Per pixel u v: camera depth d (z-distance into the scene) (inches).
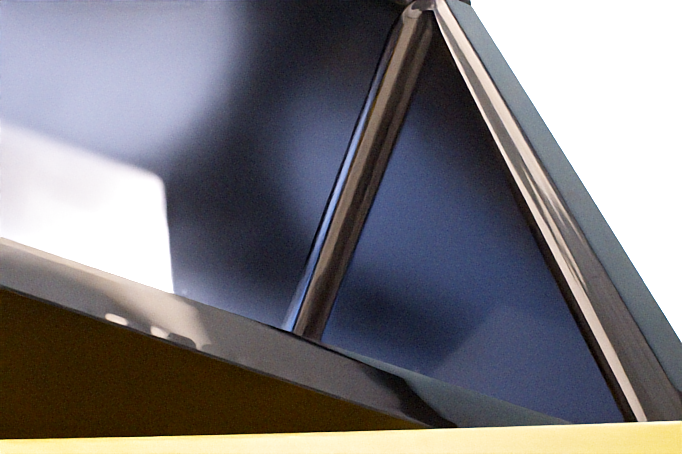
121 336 3.39
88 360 3.40
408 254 6.45
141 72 7.17
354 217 7.36
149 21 7.11
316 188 7.43
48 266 3.49
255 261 7.50
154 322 3.46
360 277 7.00
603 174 21.86
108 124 7.23
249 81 7.24
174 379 3.43
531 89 22.11
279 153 7.36
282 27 7.19
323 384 3.51
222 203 7.40
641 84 21.17
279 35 7.19
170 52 7.16
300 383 3.47
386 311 6.52
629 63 21.18
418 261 6.30
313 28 7.20
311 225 7.48
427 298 6.08
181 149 7.30
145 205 7.36
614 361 4.46
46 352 3.39
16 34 7.06
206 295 7.53
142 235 7.40
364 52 7.26
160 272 7.47
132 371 3.42
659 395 4.25
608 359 4.49
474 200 5.88
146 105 7.22
